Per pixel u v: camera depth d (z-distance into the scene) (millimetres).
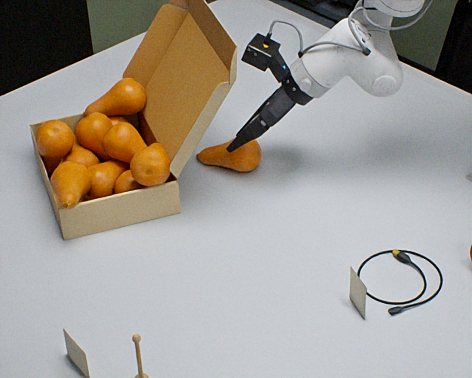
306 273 1676
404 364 1513
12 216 1819
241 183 1873
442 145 1946
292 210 1807
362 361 1521
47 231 1783
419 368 1506
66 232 1752
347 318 1592
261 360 1529
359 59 1715
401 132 1985
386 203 1813
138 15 3652
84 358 1485
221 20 2364
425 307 1605
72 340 1500
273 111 1762
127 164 1853
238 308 1617
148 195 1765
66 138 1822
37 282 1681
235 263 1701
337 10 3255
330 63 1722
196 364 1527
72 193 1700
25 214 1823
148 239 1757
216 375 1508
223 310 1615
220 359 1533
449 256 1698
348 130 1996
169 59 1908
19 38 2867
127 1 3589
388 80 1740
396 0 1630
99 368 1527
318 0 3288
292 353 1538
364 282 1655
